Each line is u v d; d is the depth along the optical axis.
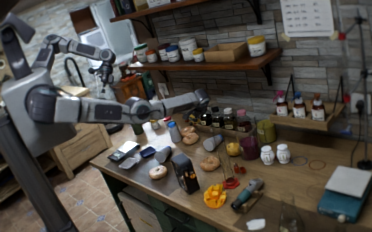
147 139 1.816
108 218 2.708
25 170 1.110
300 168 1.192
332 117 1.111
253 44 1.241
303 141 1.346
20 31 0.961
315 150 1.265
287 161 1.243
